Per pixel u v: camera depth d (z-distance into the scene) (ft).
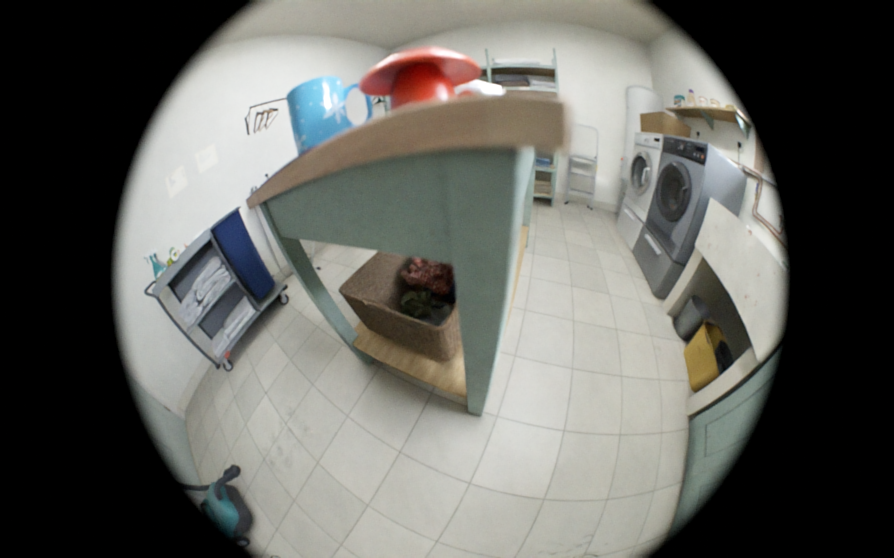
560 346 2.744
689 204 1.615
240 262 2.759
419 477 1.537
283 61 1.832
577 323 3.007
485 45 4.294
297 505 0.799
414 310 2.533
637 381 1.872
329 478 1.352
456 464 1.664
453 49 4.812
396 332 2.138
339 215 0.772
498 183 0.411
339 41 2.915
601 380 2.125
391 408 2.296
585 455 1.385
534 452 1.632
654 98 1.929
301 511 0.740
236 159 2.469
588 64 3.161
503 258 0.541
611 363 2.273
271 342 3.191
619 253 4.426
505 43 3.945
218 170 2.038
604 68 2.893
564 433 1.720
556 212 6.770
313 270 1.747
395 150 0.352
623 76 2.634
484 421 2.079
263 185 0.694
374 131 0.333
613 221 6.096
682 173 1.539
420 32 4.001
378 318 2.059
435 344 1.876
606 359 2.354
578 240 5.093
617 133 4.675
